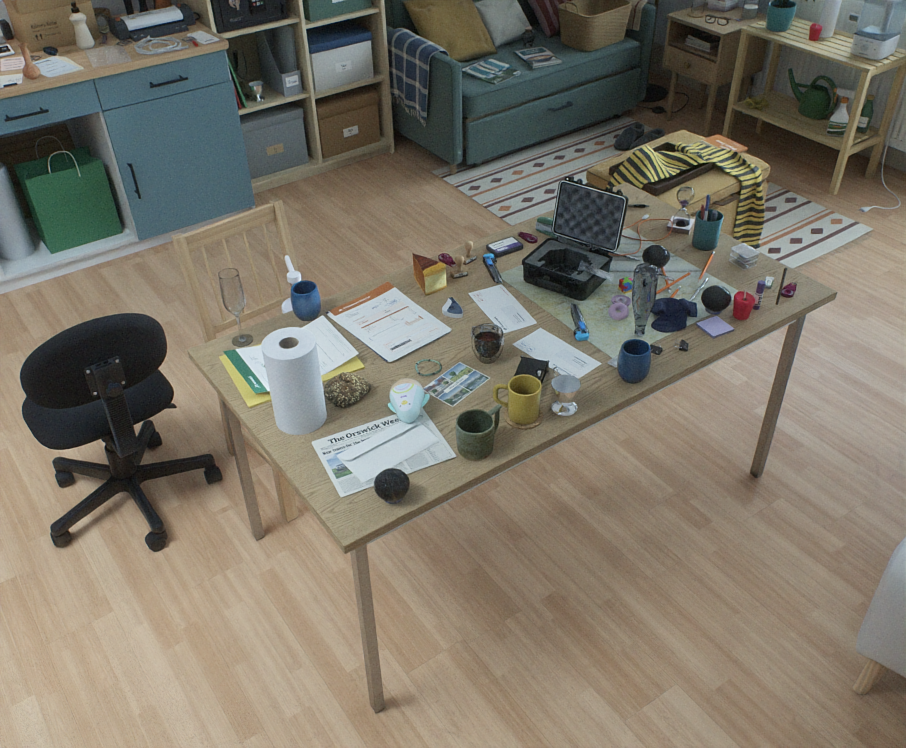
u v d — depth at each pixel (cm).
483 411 212.2
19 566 287.0
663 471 311.0
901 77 434.7
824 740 236.6
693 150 389.5
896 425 326.2
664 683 249.4
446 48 482.2
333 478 207.6
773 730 238.8
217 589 277.5
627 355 226.3
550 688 248.9
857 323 373.3
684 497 301.6
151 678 254.9
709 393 341.9
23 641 265.8
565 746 236.3
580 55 492.7
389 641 261.5
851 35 448.7
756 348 362.3
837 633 260.7
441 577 278.4
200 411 341.3
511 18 508.1
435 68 454.7
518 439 216.8
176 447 326.5
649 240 284.8
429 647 259.6
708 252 279.2
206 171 424.9
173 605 273.5
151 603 274.4
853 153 446.4
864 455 314.9
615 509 298.1
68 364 243.8
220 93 409.7
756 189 387.8
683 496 301.9
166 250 431.7
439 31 480.7
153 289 406.1
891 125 456.5
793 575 276.4
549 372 236.2
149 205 417.7
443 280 266.2
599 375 234.7
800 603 268.6
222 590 277.1
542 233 290.8
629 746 236.0
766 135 510.0
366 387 229.8
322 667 255.7
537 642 260.0
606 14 486.0
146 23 401.3
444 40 480.8
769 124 520.7
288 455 214.6
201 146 417.3
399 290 267.6
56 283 411.5
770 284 262.6
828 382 345.2
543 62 482.1
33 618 271.8
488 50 493.2
